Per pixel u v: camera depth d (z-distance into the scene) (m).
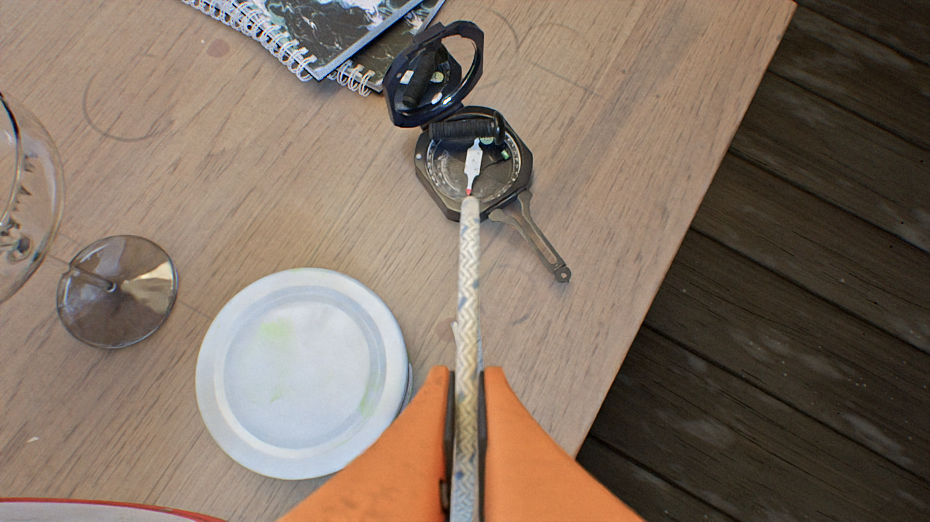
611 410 1.177
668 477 1.147
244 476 0.327
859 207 1.321
